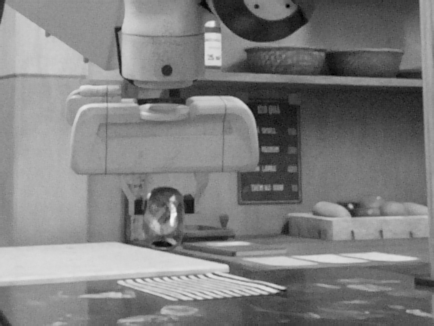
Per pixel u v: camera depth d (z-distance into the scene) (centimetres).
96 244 258.7
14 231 258.7
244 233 291.5
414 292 174.8
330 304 160.5
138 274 206.0
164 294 168.2
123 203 276.8
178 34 107.5
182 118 110.1
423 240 279.6
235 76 267.4
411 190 317.5
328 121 307.4
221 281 182.4
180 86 109.6
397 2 322.6
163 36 107.9
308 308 156.4
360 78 284.0
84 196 267.0
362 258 233.6
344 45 312.6
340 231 277.2
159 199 110.9
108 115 110.4
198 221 285.8
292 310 154.3
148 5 107.7
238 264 224.2
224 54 294.7
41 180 262.5
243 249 238.9
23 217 259.6
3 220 265.7
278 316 148.9
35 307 156.8
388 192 313.8
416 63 323.3
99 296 167.6
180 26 107.7
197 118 110.8
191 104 110.9
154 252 239.5
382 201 298.5
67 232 264.1
